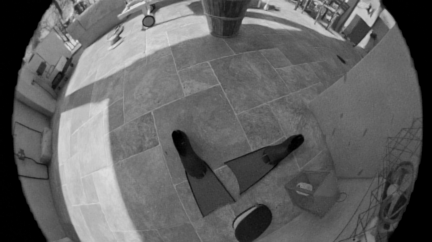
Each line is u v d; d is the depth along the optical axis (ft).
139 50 2.475
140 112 1.925
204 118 1.907
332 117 1.526
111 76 2.227
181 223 1.405
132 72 2.226
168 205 1.489
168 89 2.065
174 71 2.196
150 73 2.194
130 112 1.924
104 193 1.423
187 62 2.270
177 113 1.926
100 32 3.074
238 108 1.968
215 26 2.234
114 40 2.529
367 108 0.778
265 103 2.014
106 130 1.804
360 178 0.962
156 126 1.855
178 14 3.127
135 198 1.476
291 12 3.848
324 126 1.772
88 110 1.938
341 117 1.325
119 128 1.825
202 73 2.177
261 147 1.784
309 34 3.099
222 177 1.648
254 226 1.260
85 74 2.372
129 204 1.428
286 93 2.093
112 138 1.763
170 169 1.661
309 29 3.302
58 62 1.520
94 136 1.753
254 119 1.916
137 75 2.191
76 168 1.476
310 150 1.766
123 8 2.888
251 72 2.211
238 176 1.609
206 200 1.505
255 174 1.634
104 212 1.284
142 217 1.379
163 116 1.907
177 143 1.757
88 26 2.171
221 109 1.957
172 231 1.345
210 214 1.472
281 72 2.255
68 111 1.934
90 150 1.654
